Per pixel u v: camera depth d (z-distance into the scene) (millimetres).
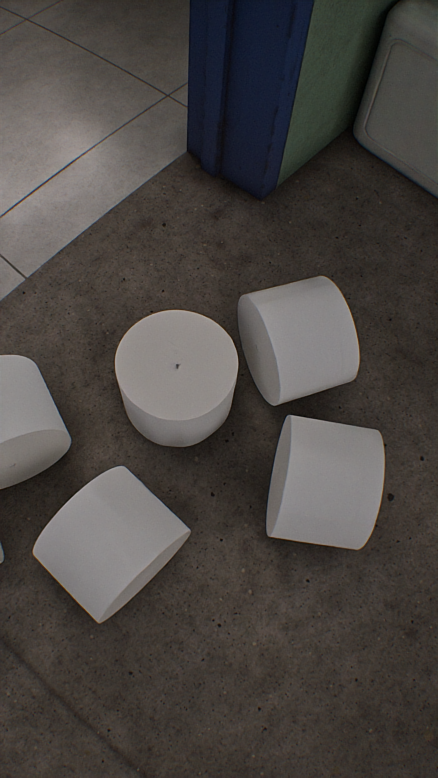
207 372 642
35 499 682
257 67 652
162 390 634
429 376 755
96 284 793
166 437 680
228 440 716
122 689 606
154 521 562
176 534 566
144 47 991
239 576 656
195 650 624
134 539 542
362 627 636
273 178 829
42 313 775
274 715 598
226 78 698
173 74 961
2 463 613
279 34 589
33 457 643
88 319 773
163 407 626
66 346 757
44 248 814
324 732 591
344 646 628
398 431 725
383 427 727
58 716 591
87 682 607
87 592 542
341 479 565
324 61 688
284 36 587
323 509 566
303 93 710
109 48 989
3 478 650
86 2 1055
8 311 775
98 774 568
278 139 749
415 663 620
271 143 743
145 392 633
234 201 852
